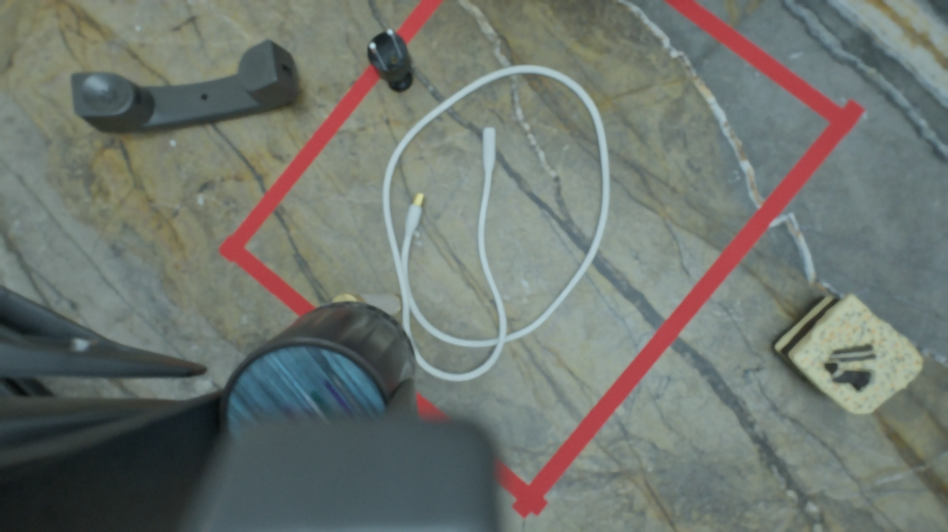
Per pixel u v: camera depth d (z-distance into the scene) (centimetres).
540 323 38.0
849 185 37.6
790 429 36.8
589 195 38.9
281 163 40.9
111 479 8.5
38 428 9.6
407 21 40.9
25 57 43.1
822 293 37.3
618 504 37.3
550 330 38.5
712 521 36.7
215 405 11.7
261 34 41.7
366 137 40.5
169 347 40.5
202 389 40.1
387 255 39.7
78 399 12.2
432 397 38.8
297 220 40.4
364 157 40.4
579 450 37.7
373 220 40.0
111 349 12.5
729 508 36.7
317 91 41.1
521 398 38.3
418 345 39.1
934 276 36.8
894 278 37.0
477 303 39.0
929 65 37.8
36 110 42.7
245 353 40.0
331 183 40.5
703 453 37.1
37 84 42.9
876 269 37.1
